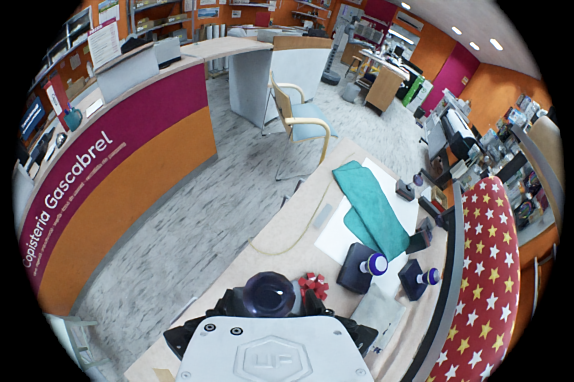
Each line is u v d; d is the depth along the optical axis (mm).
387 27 2935
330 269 310
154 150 808
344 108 2495
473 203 238
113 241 742
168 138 858
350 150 518
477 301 98
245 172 1462
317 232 350
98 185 514
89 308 381
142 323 596
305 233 344
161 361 126
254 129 1784
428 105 3609
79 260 413
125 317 553
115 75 340
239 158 1531
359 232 364
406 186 446
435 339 112
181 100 771
